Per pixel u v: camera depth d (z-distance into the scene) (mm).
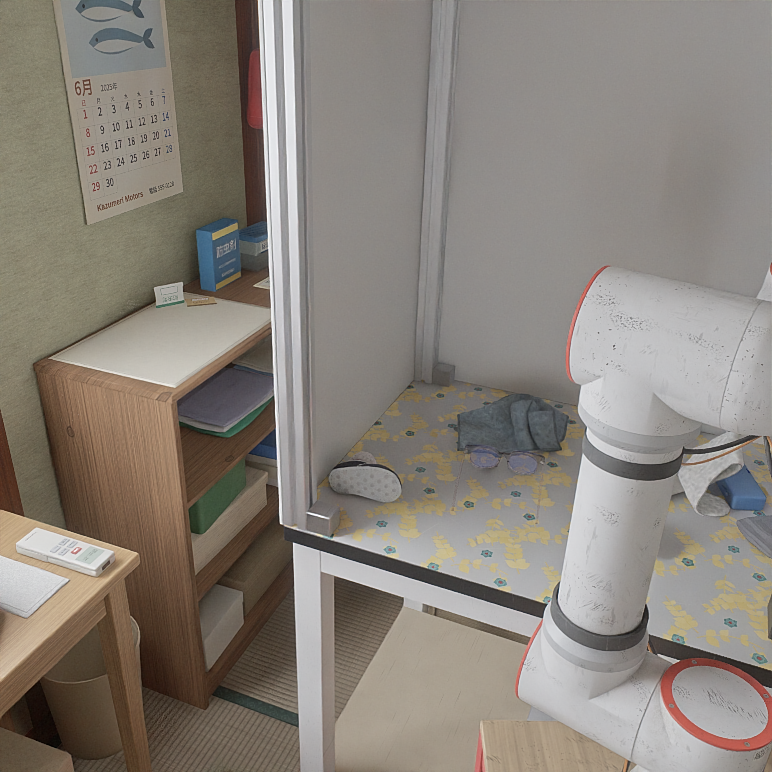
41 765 1340
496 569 1142
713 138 1301
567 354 716
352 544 1183
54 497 1789
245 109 2202
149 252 1934
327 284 1192
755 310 645
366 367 1412
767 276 1069
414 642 1836
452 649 1820
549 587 1111
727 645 1022
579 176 1411
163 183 1916
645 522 760
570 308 1520
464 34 1387
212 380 2109
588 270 1475
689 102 1293
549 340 1564
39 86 1523
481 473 1367
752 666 994
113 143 1730
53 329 1683
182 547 1707
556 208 1451
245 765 1802
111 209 1763
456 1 1343
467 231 1537
